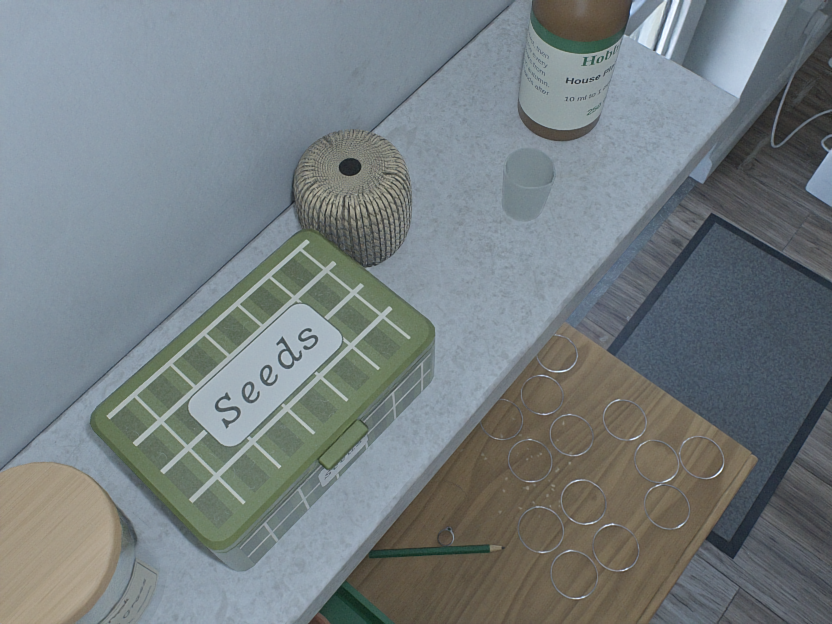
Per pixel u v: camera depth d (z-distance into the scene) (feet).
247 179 1.742
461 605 3.104
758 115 7.564
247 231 1.864
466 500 3.287
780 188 7.273
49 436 1.661
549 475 3.331
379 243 1.738
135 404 1.464
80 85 1.244
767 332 6.608
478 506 3.276
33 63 1.156
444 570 3.163
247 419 1.450
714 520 3.244
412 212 1.904
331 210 1.643
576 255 1.847
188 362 1.501
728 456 3.362
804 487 6.048
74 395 1.707
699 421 3.431
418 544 3.209
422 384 1.653
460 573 3.158
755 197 7.231
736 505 5.973
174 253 1.691
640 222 1.927
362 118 1.974
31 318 1.464
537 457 3.366
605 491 3.299
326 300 1.558
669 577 3.147
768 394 6.364
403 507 1.680
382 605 3.107
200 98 1.475
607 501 3.281
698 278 6.840
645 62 2.110
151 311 1.749
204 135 1.545
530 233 1.875
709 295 6.766
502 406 3.468
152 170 1.487
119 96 1.320
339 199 1.640
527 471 3.339
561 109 1.882
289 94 1.682
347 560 1.553
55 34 1.157
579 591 3.124
